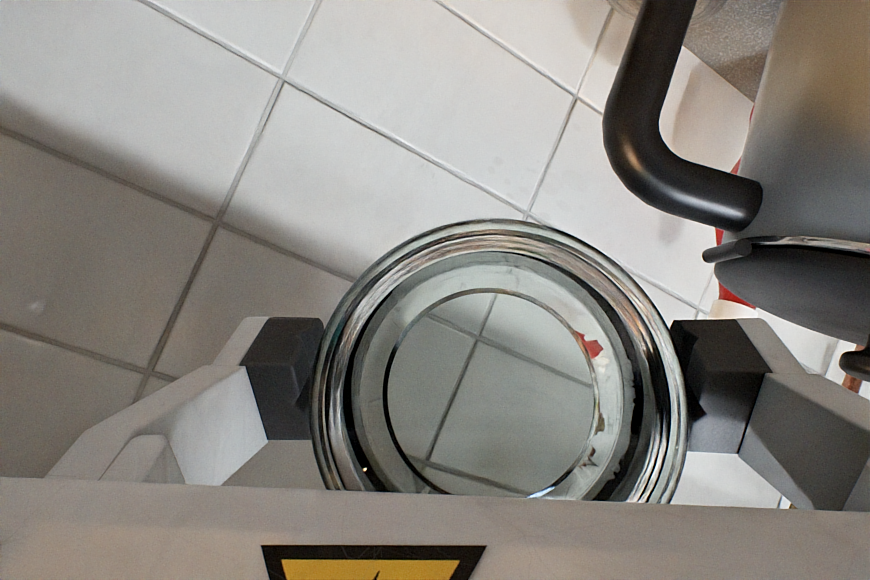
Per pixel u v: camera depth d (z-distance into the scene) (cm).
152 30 31.5
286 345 9.4
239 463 9.4
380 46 36.5
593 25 42.4
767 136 23.0
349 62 35.8
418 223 38.7
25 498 5.8
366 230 37.3
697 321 9.4
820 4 22.2
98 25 30.5
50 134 30.2
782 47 24.0
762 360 8.3
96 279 31.7
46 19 29.6
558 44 41.4
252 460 36.0
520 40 40.3
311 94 35.3
